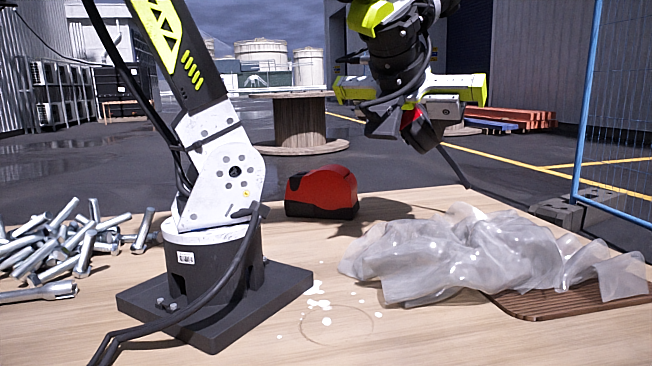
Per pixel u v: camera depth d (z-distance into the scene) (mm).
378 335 358
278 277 437
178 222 371
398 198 772
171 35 338
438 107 495
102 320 398
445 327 366
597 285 419
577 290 410
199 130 366
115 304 427
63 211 551
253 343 354
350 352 337
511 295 406
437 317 382
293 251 545
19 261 495
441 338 351
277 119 5810
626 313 377
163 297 404
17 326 393
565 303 388
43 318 406
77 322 396
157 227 661
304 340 355
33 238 504
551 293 407
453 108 487
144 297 406
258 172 390
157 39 335
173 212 425
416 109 562
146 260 534
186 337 354
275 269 456
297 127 5690
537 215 2529
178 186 397
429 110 504
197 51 350
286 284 421
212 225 383
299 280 428
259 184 392
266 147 5879
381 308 400
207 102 361
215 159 371
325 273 479
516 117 6853
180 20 340
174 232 381
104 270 509
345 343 349
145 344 358
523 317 371
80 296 447
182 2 338
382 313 392
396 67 461
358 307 404
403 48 446
